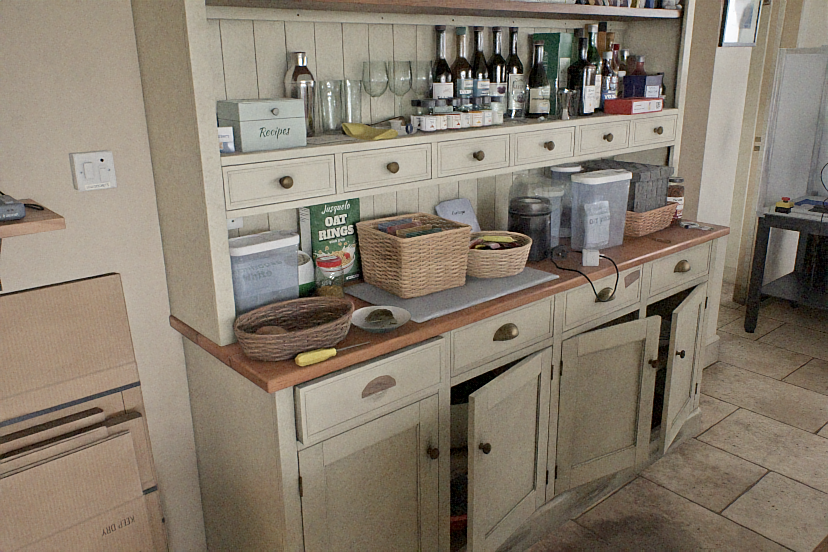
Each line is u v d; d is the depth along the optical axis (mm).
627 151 2555
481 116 2083
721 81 3090
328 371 1553
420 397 1811
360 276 2125
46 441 1572
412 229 1978
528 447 2158
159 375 1869
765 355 3719
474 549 1974
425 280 1920
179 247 1703
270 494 1638
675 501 2516
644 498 2535
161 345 1854
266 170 1611
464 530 2219
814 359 3666
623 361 2353
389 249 1894
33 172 1568
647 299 2469
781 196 4016
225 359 1604
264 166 1606
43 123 1560
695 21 3046
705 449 2844
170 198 1683
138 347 1814
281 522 1623
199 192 1545
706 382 3421
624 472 2609
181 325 1781
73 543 1560
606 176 2328
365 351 1612
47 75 1545
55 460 1520
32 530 1501
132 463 1634
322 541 1694
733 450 2835
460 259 1974
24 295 1570
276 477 1592
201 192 1538
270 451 1588
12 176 1543
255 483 1694
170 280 1798
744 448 2849
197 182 1542
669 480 2640
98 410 1671
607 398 2361
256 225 1944
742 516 2433
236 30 1787
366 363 1639
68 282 1644
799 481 2631
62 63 1559
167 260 1785
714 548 2278
